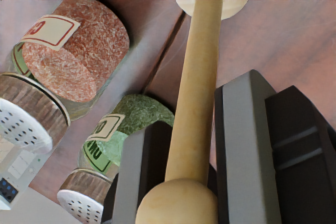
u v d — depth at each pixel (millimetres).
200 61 102
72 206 385
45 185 674
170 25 341
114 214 83
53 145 324
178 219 68
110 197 94
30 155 513
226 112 81
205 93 94
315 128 73
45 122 311
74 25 332
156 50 367
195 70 99
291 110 78
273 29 304
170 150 84
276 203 68
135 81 407
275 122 79
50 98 317
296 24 294
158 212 69
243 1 137
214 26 114
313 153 71
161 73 384
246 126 76
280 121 78
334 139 81
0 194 487
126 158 91
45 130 310
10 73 317
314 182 67
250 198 67
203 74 98
